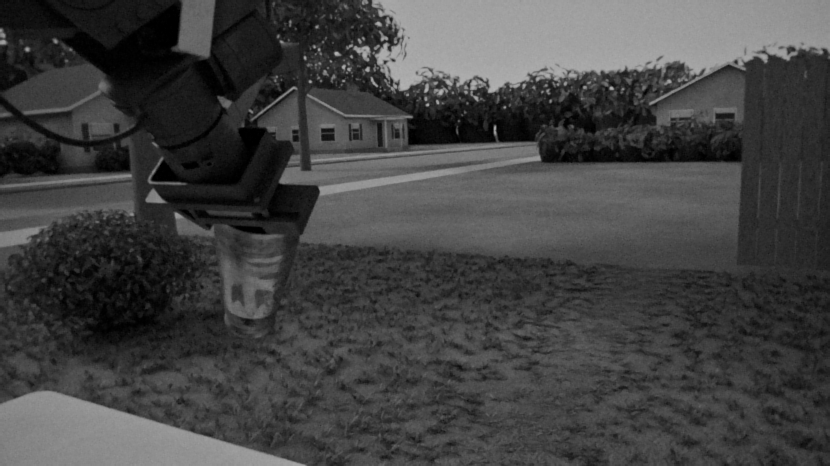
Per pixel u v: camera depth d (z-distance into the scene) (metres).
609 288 4.792
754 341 3.456
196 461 0.919
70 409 1.112
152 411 2.770
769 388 2.830
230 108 0.480
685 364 3.160
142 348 3.649
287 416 2.688
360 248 6.721
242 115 0.494
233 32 0.429
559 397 2.864
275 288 0.574
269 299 0.581
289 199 0.480
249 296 0.568
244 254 0.529
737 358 3.236
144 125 0.414
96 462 0.922
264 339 3.790
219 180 0.465
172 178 0.500
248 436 2.571
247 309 0.582
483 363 3.280
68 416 1.083
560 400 2.829
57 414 1.092
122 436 1.003
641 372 3.098
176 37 0.430
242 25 0.432
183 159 0.443
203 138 0.437
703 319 3.856
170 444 0.973
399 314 4.214
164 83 0.405
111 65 0.447
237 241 0.520
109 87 0.408
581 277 5.138
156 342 3.776
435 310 4.300
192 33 0.407
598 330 3.802
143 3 0.390
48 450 0.961
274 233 0.482
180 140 0.430
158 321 4.231
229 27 0.429
